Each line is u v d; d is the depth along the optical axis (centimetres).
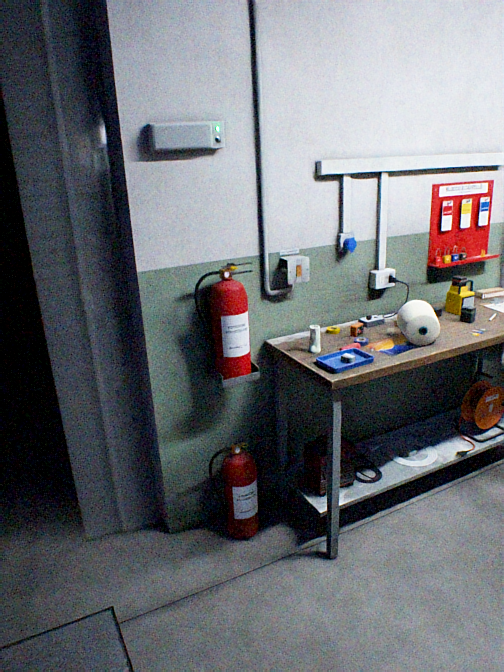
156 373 218.7
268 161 213.6
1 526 256.3
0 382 432.0
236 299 206.8
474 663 174.1
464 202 265.4
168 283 209.6
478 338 225.7
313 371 201.7
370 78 223.5
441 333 234.1
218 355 216.4
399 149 241.2
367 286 256.3
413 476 248.1
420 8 224.4
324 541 236.8
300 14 201.2
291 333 243.9
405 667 174.7
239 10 190.4
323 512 227.0
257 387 244.1
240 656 182.7
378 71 224.2
